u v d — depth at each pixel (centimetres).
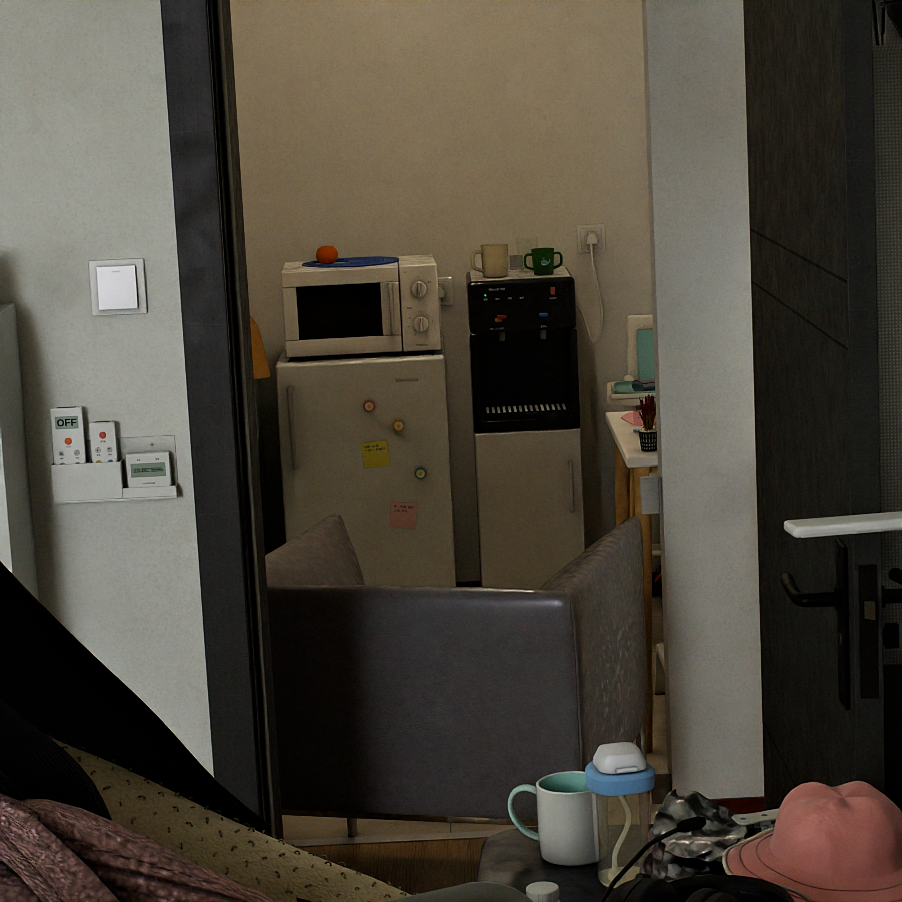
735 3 462.7
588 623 418.0
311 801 428.4
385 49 678.5
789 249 308.3
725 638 485.5
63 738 75.3
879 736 274.6
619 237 688.6
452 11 676.7
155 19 342.7
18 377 348.2
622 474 602.7
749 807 490.8
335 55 678.7
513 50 678.8
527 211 687.0
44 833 65.5
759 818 270.9
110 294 348.2
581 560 436.0
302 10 676.3
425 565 651.0
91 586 357.6
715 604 484.2
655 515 703.3
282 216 686.7
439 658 415.9
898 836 249.3
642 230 688.3
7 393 338.9
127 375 351.9
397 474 646.4
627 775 253.0
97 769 73.3
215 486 353.3
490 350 670.5
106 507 355.4
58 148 345.9
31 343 350.9
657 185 468.9
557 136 683.2
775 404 329.3
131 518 355.8
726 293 472.9
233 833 74.0
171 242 348.4
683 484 479.7
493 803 418.5
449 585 652.1
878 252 286.7
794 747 326.9
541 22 677.4
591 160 684.5
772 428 333.6
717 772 490.6
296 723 425.8
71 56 343.5
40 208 347.4
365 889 74.9
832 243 274.0
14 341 346.3
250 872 73.0
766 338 335.2
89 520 355.8
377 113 681.7
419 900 38.3
